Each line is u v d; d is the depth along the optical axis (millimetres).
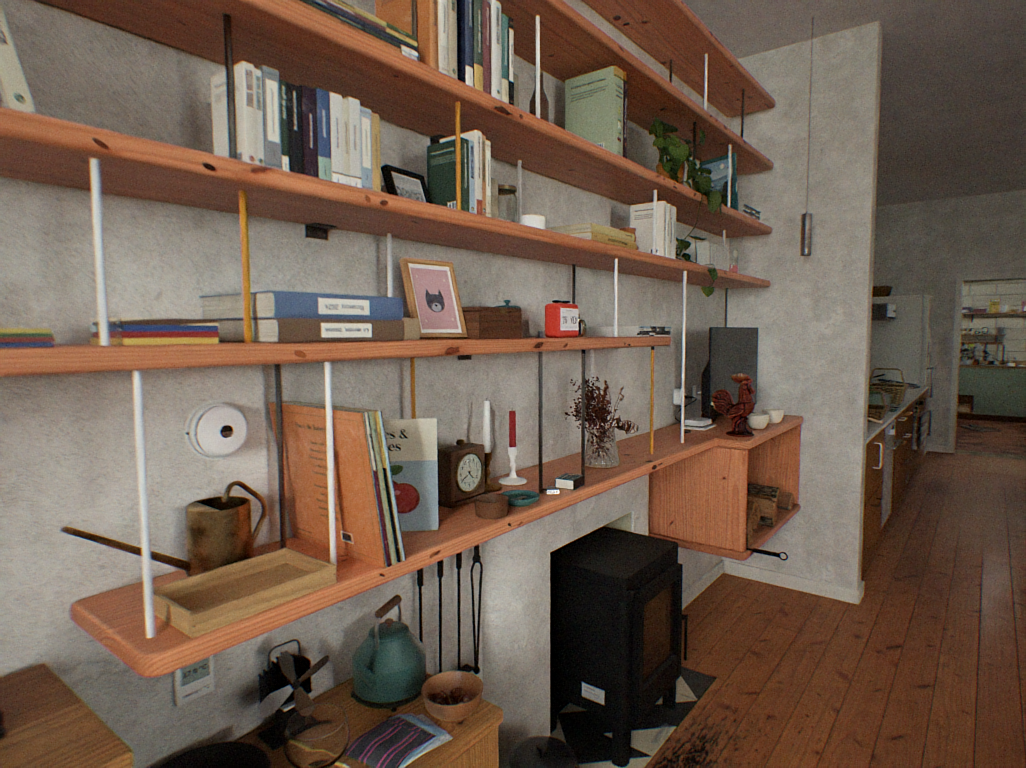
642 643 2069
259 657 1353
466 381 1851
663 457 2260
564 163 1956
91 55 1057
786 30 3185
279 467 1303
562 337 1852
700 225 3108
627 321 2652
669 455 2299
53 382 1034
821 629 3027
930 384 6711
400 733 1305
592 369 2369
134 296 1126
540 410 1742
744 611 3232
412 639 1480
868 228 3175
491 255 1918
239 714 1322
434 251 1723
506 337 1643
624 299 2622
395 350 1273
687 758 2115
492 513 1516
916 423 5591
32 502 1018
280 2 1040
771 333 3499
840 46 3201
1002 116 4478
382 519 1193
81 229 1056
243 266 1067
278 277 1351
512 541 1933
